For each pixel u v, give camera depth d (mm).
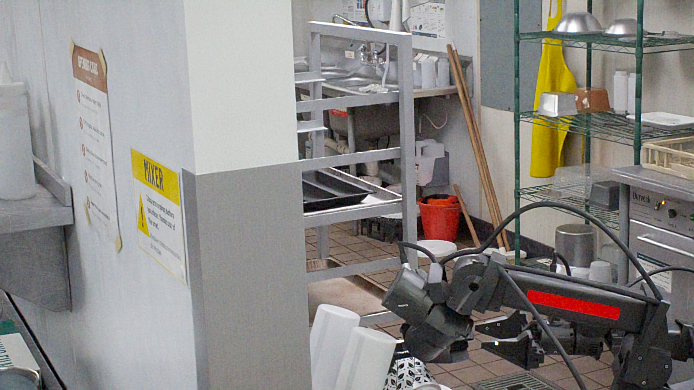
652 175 4250
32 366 2175
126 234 1541
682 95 4968
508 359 1791
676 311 4217
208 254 1223
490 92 6387
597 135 5558
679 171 4192
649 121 4796
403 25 6461
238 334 1258
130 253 1534
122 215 1548
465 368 4788
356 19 7854
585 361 4811
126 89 1432
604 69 5440
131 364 1623
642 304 1441
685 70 4930
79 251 1872
